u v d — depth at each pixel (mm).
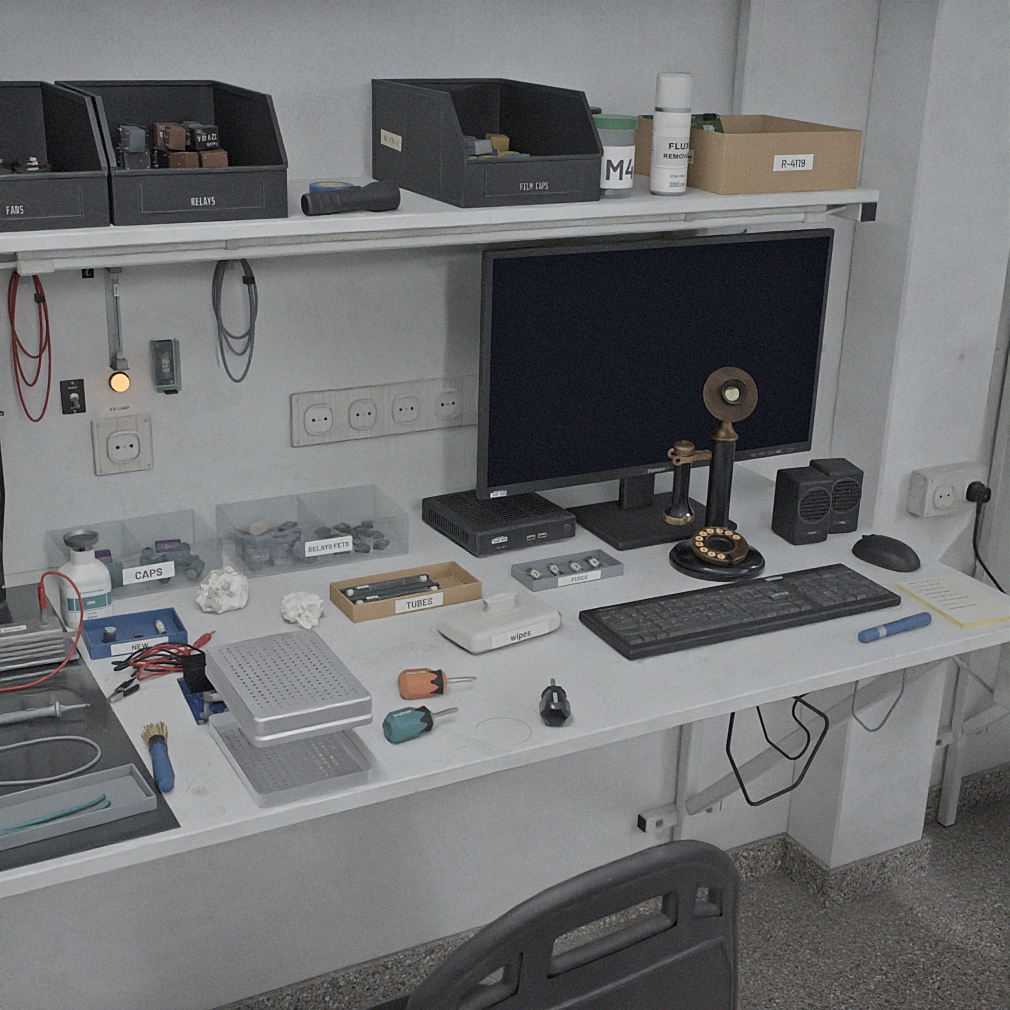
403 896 2639
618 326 2126
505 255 2001
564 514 2193
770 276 2226
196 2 1959
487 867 2714
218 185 1714
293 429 2149
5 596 1909
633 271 2107
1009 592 3192
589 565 2106
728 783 2705
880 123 2543
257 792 1479
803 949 2856
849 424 2726
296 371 2133
